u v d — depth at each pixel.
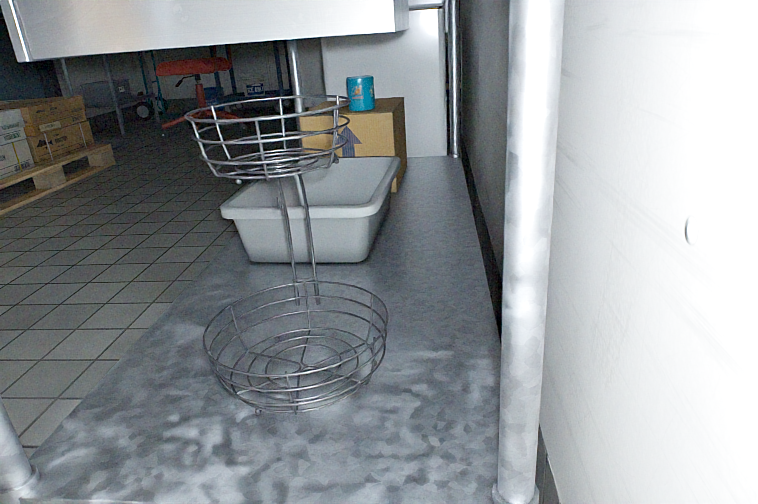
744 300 0.264
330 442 0.713
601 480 0.513
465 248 1.291
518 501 0.584
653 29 0.364
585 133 0.538
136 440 0.741
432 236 1.379
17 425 1.148
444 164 2.071
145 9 0.736
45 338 1.492
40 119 3.081
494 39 1.306
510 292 0.493
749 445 0.262
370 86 1.702
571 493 0.635
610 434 0.482
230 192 2.781
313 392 0.815
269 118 0.632
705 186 0.300
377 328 0.897
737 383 0.272
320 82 5.173
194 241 2.137
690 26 0.312
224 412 0.785
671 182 0.344
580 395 0.584
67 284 1.829
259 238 1.248
